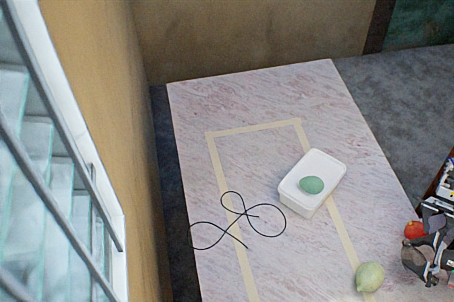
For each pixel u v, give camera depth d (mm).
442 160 2456
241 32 2711
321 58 3016
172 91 1752
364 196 1412
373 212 1373
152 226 1590
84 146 798
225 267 1266
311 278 1240
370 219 1358
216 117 1655
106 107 995
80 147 798
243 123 1631
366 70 2962
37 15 577
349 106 1676
